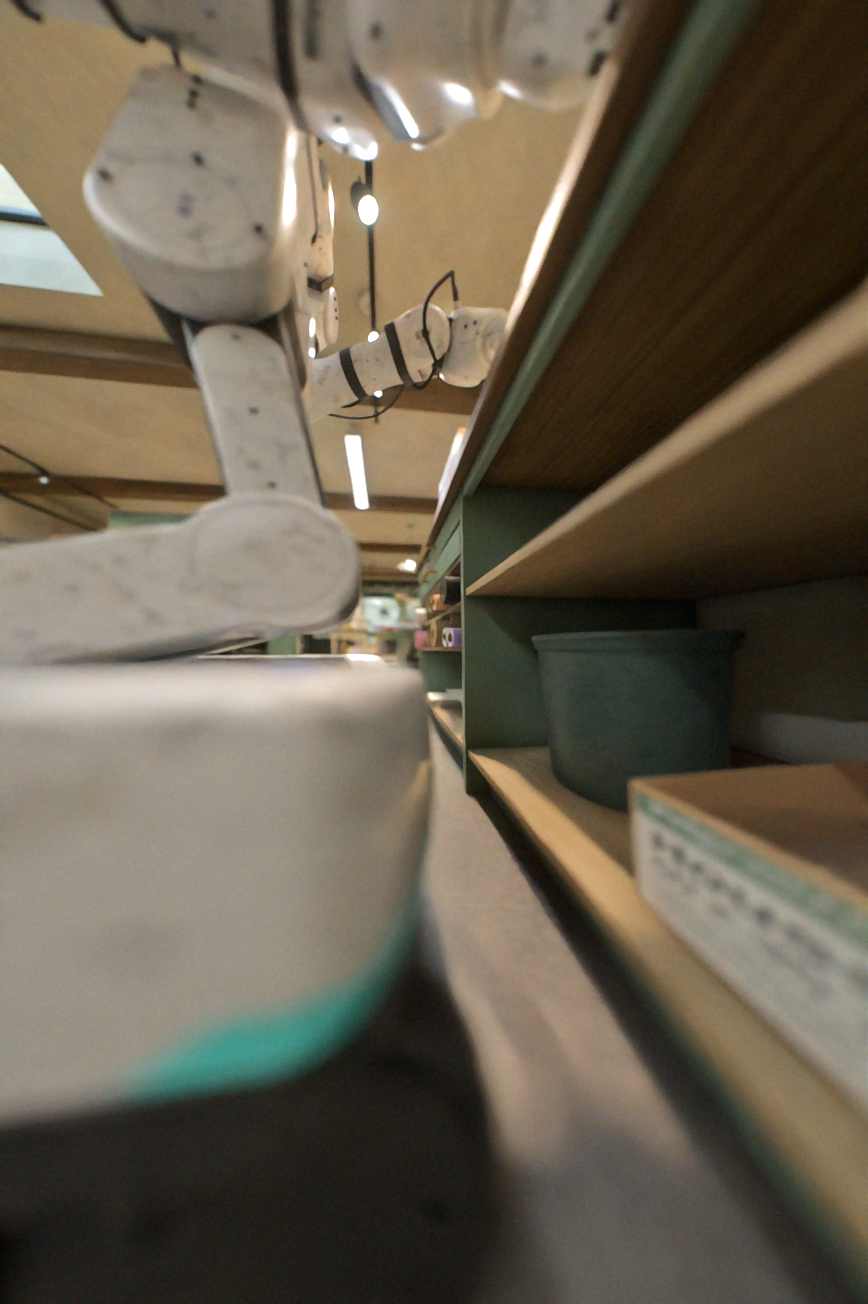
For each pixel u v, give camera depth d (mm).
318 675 119
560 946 293
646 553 346
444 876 383
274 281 292
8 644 218
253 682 106
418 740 170
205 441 2784
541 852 404
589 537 296
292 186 311
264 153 277
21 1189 76
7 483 3253
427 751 197
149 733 92
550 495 658
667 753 346
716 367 374
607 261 271
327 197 462
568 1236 148
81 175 1221
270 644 2306
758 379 136
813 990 145
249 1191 102
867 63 180
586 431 483
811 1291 136
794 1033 151
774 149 210
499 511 641
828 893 140
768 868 161
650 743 351
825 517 252
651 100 187
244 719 94
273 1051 82
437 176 1227
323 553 268
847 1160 118
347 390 552
